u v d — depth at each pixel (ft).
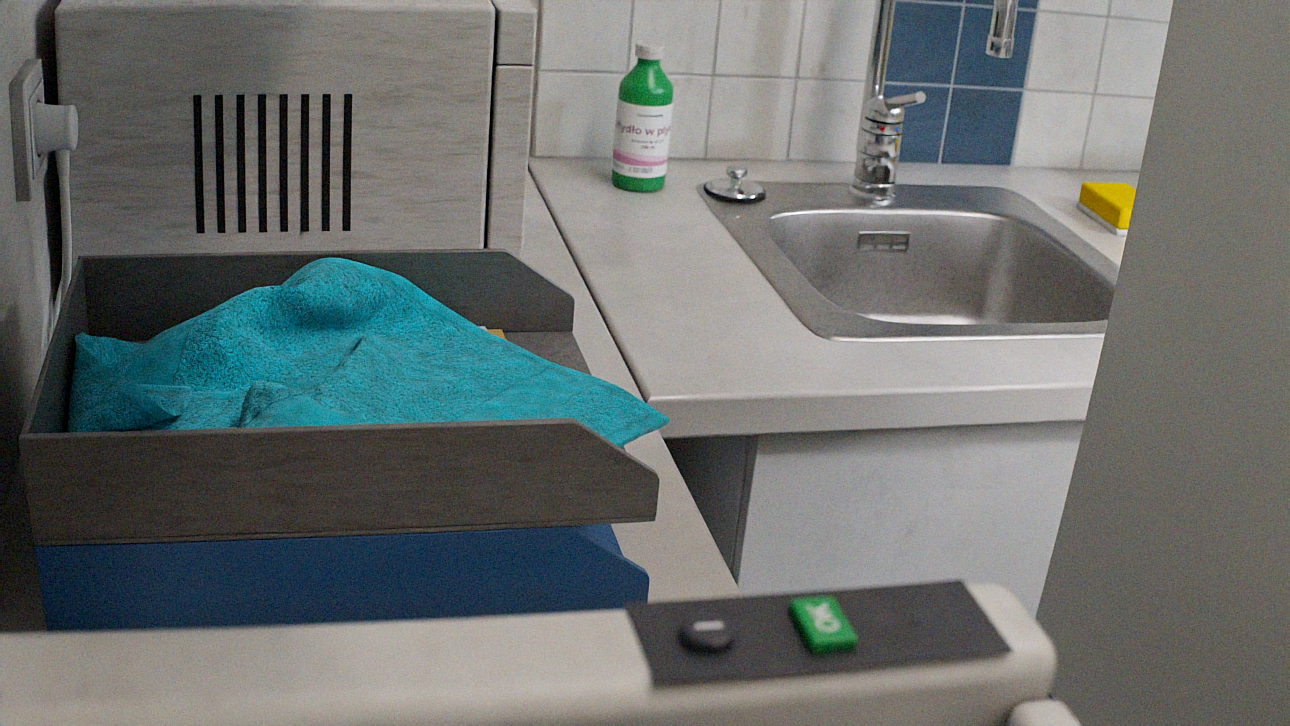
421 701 1.224
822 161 5.548
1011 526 4.124
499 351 3.121
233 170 3.421
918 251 5.162
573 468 2.535
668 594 2.796
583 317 3.976
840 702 1.324
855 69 5.404
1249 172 2.577
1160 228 2.880
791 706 1.311
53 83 3.453
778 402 3.662
